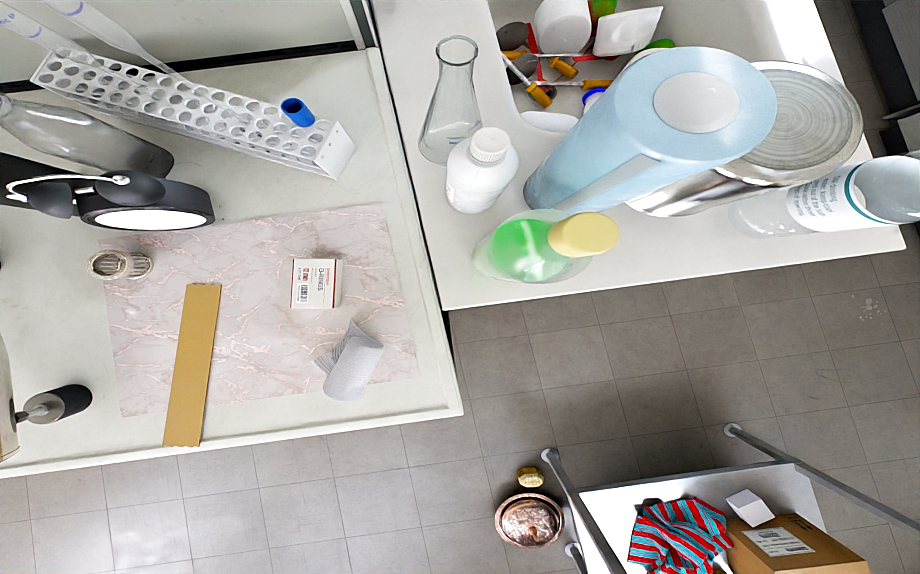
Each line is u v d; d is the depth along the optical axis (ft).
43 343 1.332
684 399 4.151
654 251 1.368
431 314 1.334
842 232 1.376
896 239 1.373
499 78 1.436
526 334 4.230
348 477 4.061
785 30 1.459
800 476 3.321
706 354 4.205
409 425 4.121
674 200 1.196
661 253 1.367
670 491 3.307
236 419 1.303
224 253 1.362
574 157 0.858
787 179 0.919
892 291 4.283
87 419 1.303
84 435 1.297
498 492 4.044
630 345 4.216
